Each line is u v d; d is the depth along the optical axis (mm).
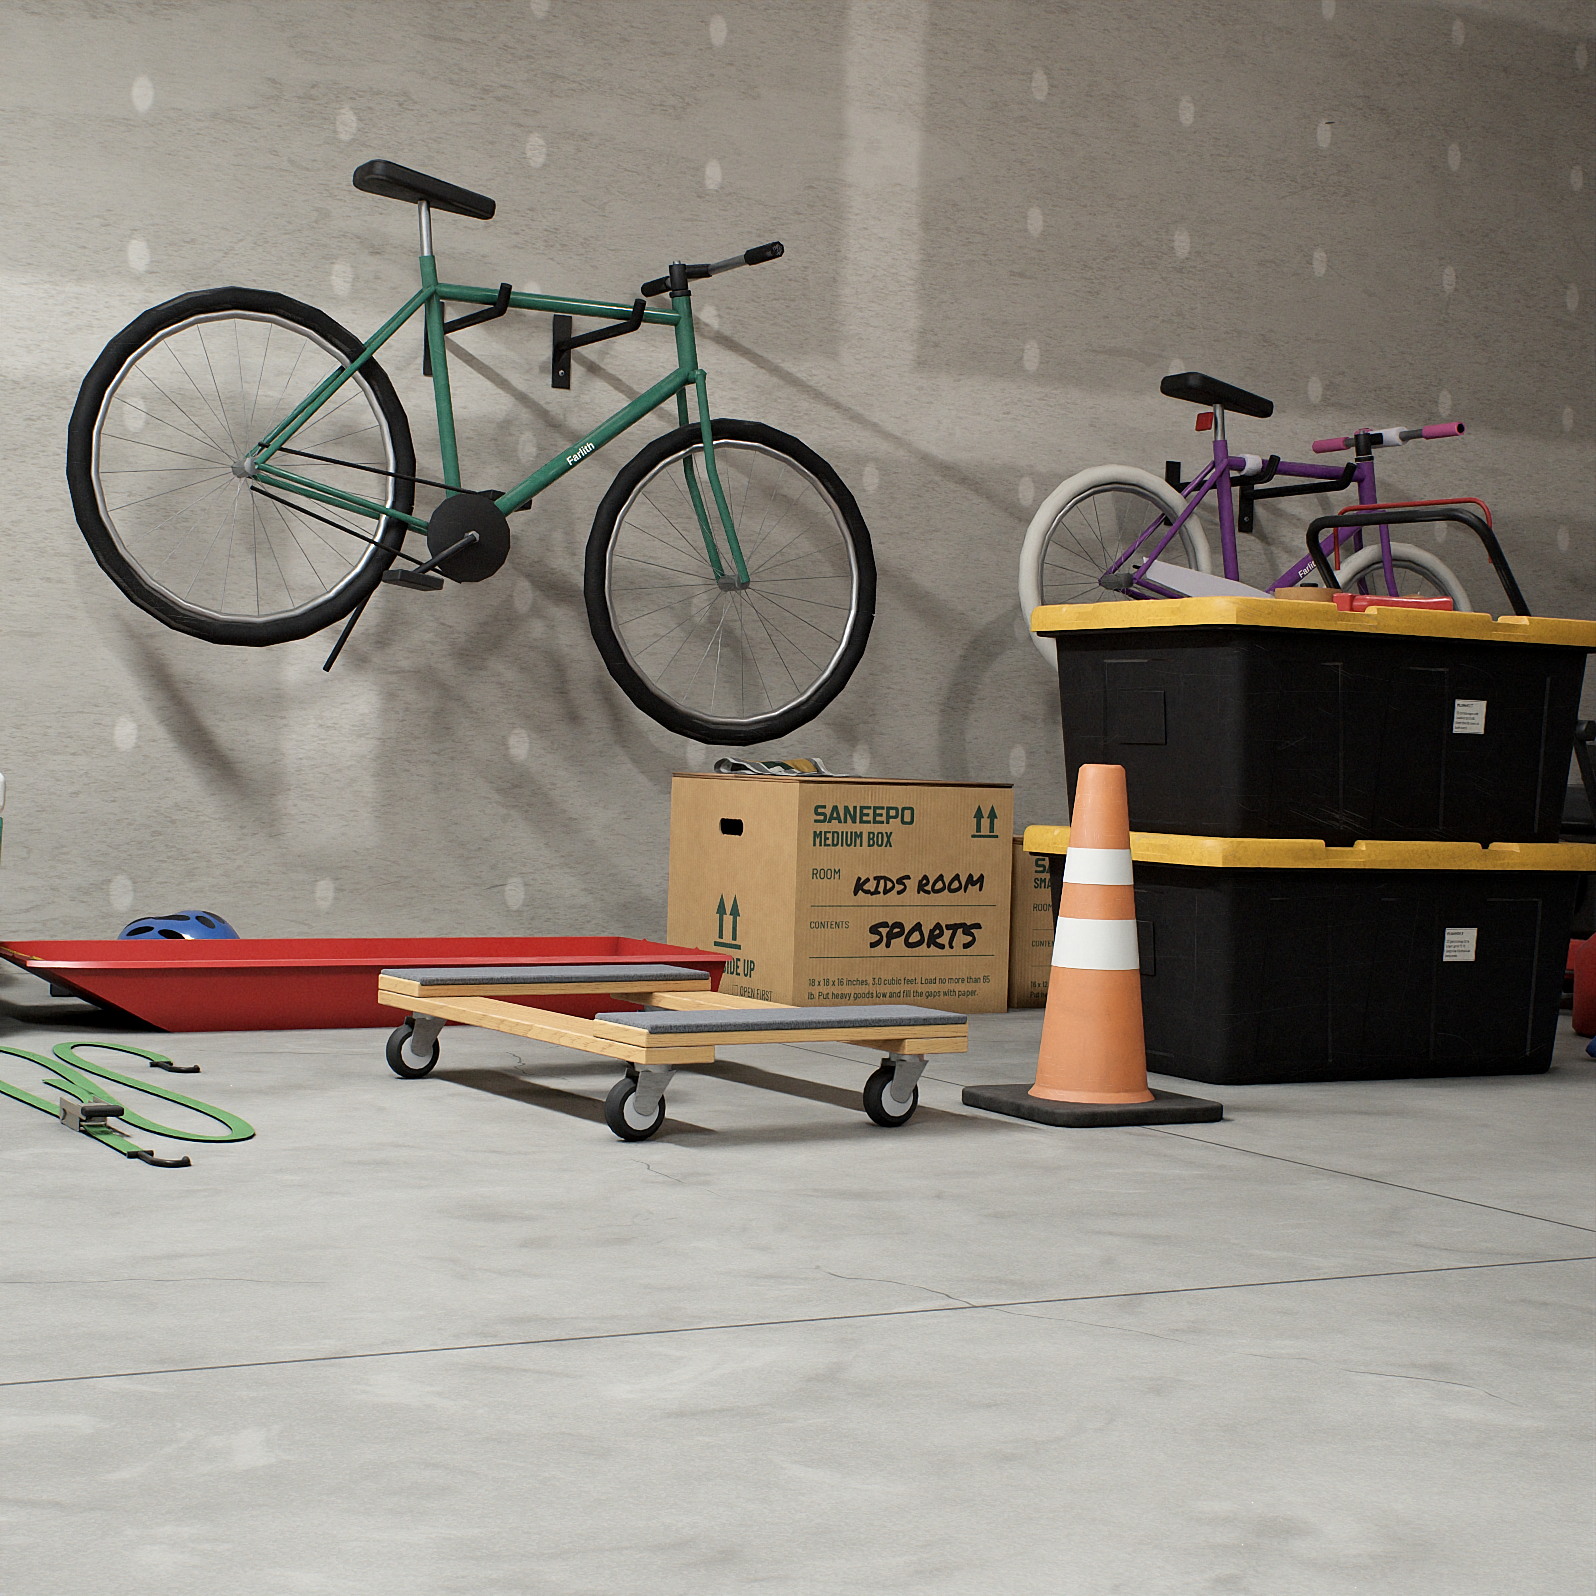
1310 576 6615
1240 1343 2205
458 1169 2977
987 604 6184
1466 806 4174
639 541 5772
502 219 5602
